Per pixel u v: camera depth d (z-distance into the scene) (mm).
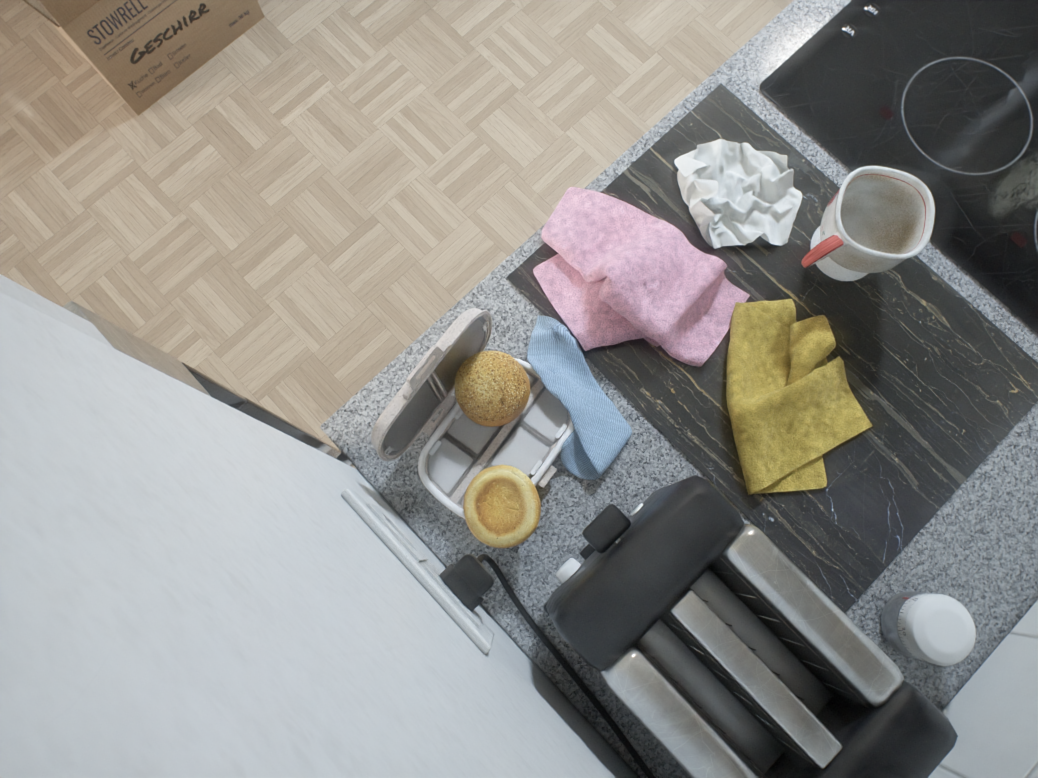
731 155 829
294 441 541
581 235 803
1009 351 792
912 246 732
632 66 1879
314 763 162
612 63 1881
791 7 882
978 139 842
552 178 1814
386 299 1748
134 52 1702
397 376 786
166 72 1810
